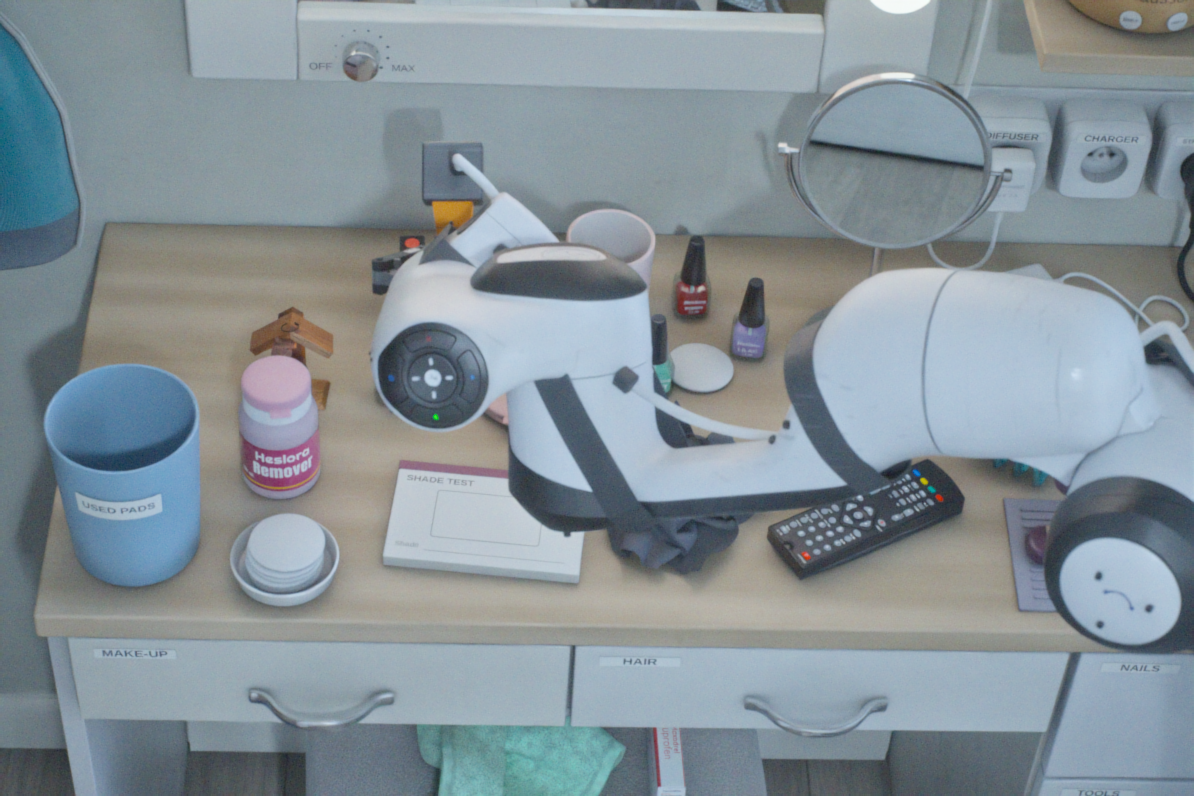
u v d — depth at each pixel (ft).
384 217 7.018
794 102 6.744
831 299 6.892
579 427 4.978
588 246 5.116
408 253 5.765
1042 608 6.099
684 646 6.074
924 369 4.543
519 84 6.534
